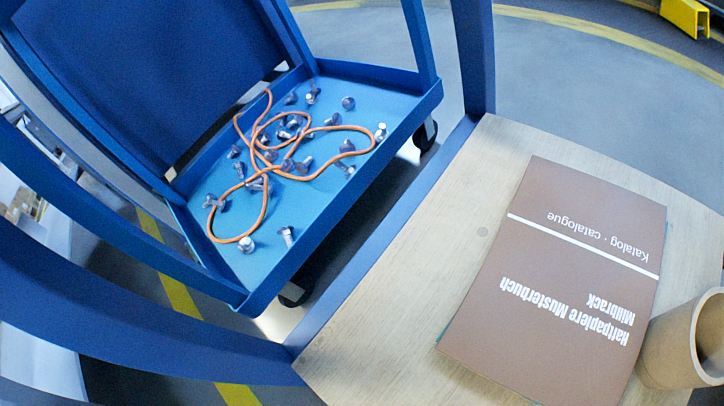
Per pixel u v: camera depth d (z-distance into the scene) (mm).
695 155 401
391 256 360
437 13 1096
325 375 296
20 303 79
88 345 121
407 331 301
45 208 1964
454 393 246
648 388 163
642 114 516
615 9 794
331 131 590
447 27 994
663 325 161
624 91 572
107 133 424
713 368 99
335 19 1400
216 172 651
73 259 1025
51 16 292
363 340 309
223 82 701
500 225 335
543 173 319
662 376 138
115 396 520
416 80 564
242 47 695
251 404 448
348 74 700
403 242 365
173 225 636
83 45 387
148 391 511
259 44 727
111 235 209
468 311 264
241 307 368
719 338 111
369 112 587
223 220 546
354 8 1427
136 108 552
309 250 431
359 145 539
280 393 451
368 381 280
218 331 252
